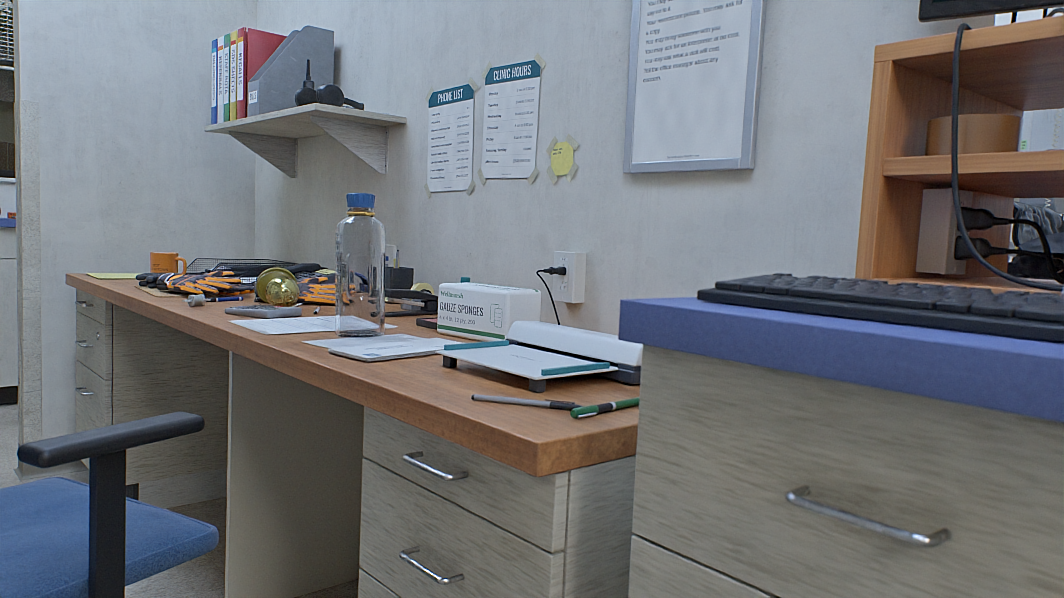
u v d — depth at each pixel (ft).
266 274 6.362
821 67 4.255
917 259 3.464
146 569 3.751
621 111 5.377
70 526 4.011
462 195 6.834
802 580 1.998
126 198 9.452
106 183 9.298
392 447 3.557
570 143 5.756
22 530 3.906
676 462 2.300
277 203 9.906
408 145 7.495
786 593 2.034
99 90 9.162
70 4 8.901
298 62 8.171
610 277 5.489
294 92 8.173
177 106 9.728
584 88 5.649
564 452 2.707
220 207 10.181
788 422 2.017
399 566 3.529
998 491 1.650
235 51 8.414
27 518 4.083
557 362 3.791
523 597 2.858
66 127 8.982
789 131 4.407
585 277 5.681
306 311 6.114
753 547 2.106
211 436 8.538
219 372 8.526
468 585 3.122
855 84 4.112
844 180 4.167
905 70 3.216
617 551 2.955
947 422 1.723
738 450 2.135
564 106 5.814
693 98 4.849
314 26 8.982
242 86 8.291
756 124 4.540
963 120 2.992
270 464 6.212
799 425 1.994
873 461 1.850
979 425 1.674
